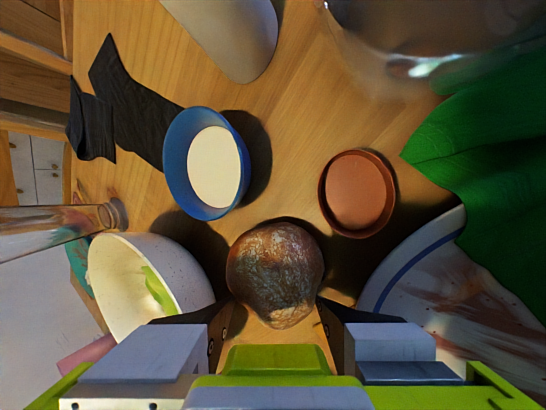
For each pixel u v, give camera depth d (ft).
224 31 0.334
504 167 0.268
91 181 1.083
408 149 0.328
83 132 0.950
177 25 0.545
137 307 0.860
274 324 0.407
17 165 3.524
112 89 0.758
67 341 3.390
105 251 0.706
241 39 0.360
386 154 0.382
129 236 0.545
